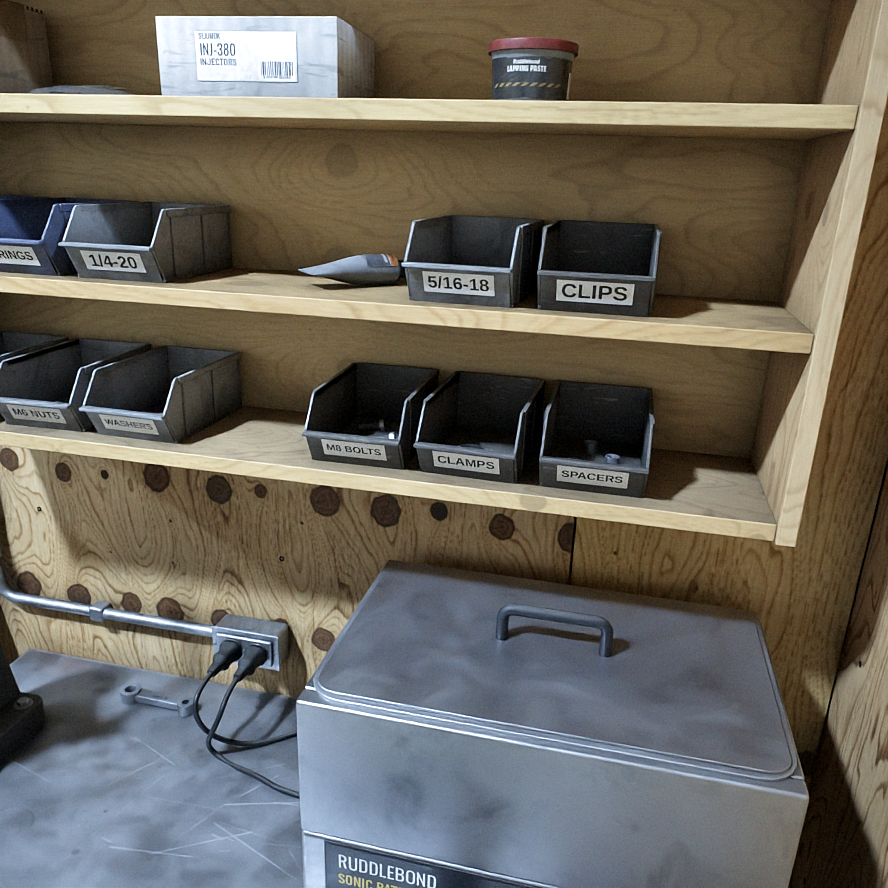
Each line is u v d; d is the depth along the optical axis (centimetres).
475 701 73.1
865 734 85.0
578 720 71.1
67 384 101.8
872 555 88.8
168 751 105.7
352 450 81.5
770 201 80.2
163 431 86.4
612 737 69.0
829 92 70.2
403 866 76.7
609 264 84.7
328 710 72.9
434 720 71.4
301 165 90.3
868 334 83.3
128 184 96.1
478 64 82.5
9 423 91.8
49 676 120.1
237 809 96.5
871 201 79.2
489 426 94.0
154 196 95.8
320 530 107.4
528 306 74.9
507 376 91.4
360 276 82.1
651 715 72.0
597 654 81.0
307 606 112.1
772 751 68.0
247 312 97.9
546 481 78.3
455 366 93.9
